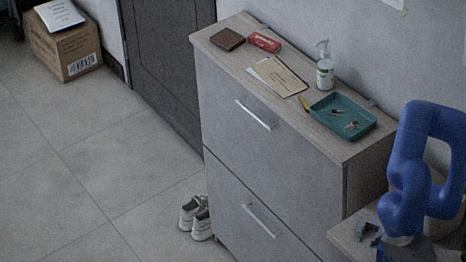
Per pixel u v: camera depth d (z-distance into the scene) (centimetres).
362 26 260.1
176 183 396.3
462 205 238.4
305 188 274.2
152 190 393.5
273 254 313.8
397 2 241.5
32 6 535.1
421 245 205.4
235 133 305.3
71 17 460.3
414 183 198.4
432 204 214.2
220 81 300.8
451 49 229.2
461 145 205.8
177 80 400.4
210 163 335.0
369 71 265.2
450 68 232.2
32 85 467.8
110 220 379.8
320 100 267.1
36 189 399.4
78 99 454.5
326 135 257.1
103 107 447.3
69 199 392.4
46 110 448.5
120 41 448.4
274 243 309.7
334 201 261.0
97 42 470.2
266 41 296.4
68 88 463.2
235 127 303.5
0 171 411.5
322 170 260.7
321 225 273.7
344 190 255.1
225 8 333.2
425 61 240.3
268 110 277.3
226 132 311.6
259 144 291.7
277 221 301.0
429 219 235.7
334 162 252.8
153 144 420.1
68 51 459.6
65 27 456.2
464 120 205.6
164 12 385.5
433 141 249.9
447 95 237.3
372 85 266.4
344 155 249.3
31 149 423.4
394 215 201.6
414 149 201.9
